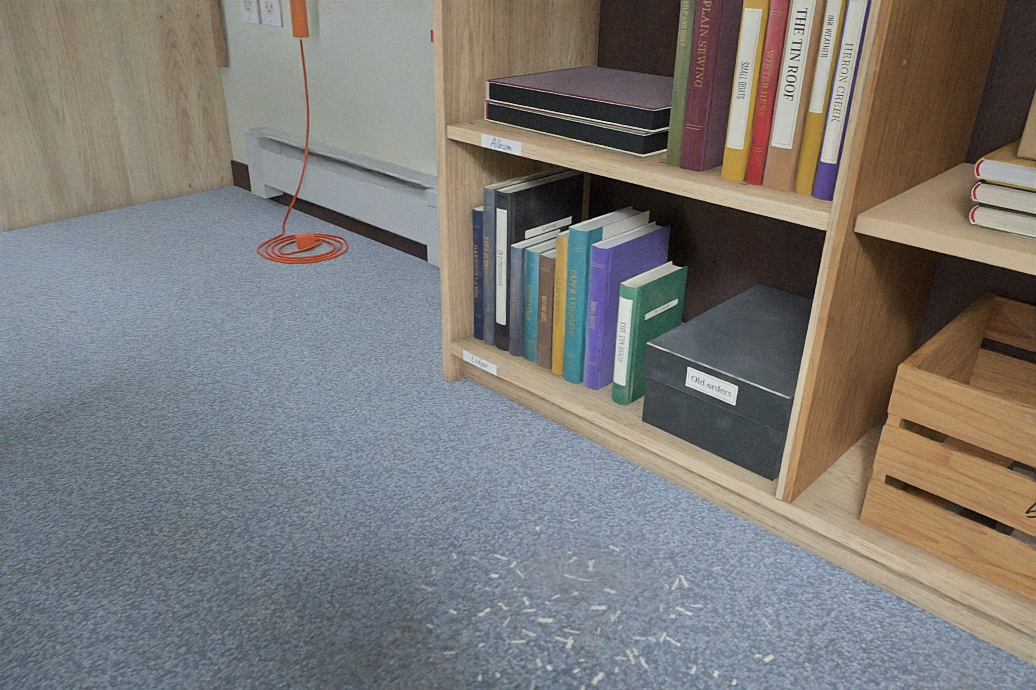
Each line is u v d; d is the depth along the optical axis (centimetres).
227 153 232.5
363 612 88.3
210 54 219.9
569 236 110.9
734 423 99.5
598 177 142.0
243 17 205.8
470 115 118.3
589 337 114.8
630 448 113.9
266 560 95.4
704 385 100.4
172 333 149.0
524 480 110.3
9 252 185.0
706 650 84.4
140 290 166.6
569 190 126.4
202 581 92.1
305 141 201.4
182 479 109.3
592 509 105.0
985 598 81.5
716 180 90.8
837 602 90.8
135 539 98.3
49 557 95.3
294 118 205.7
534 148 105.2
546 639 85.3
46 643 83.8
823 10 79.5
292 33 194.6
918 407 82.9
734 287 129.8
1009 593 82.0
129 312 156.9
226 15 212.8
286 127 209.6
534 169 132.1
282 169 204.8
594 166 99.3
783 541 100.0
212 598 89.8
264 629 85.9
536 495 107.4
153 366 137.6
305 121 202.6
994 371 102.8
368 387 132.4
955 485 82.8
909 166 86.9
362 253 188.2
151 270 176.6
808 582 93.6
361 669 81.5
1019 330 99.3
